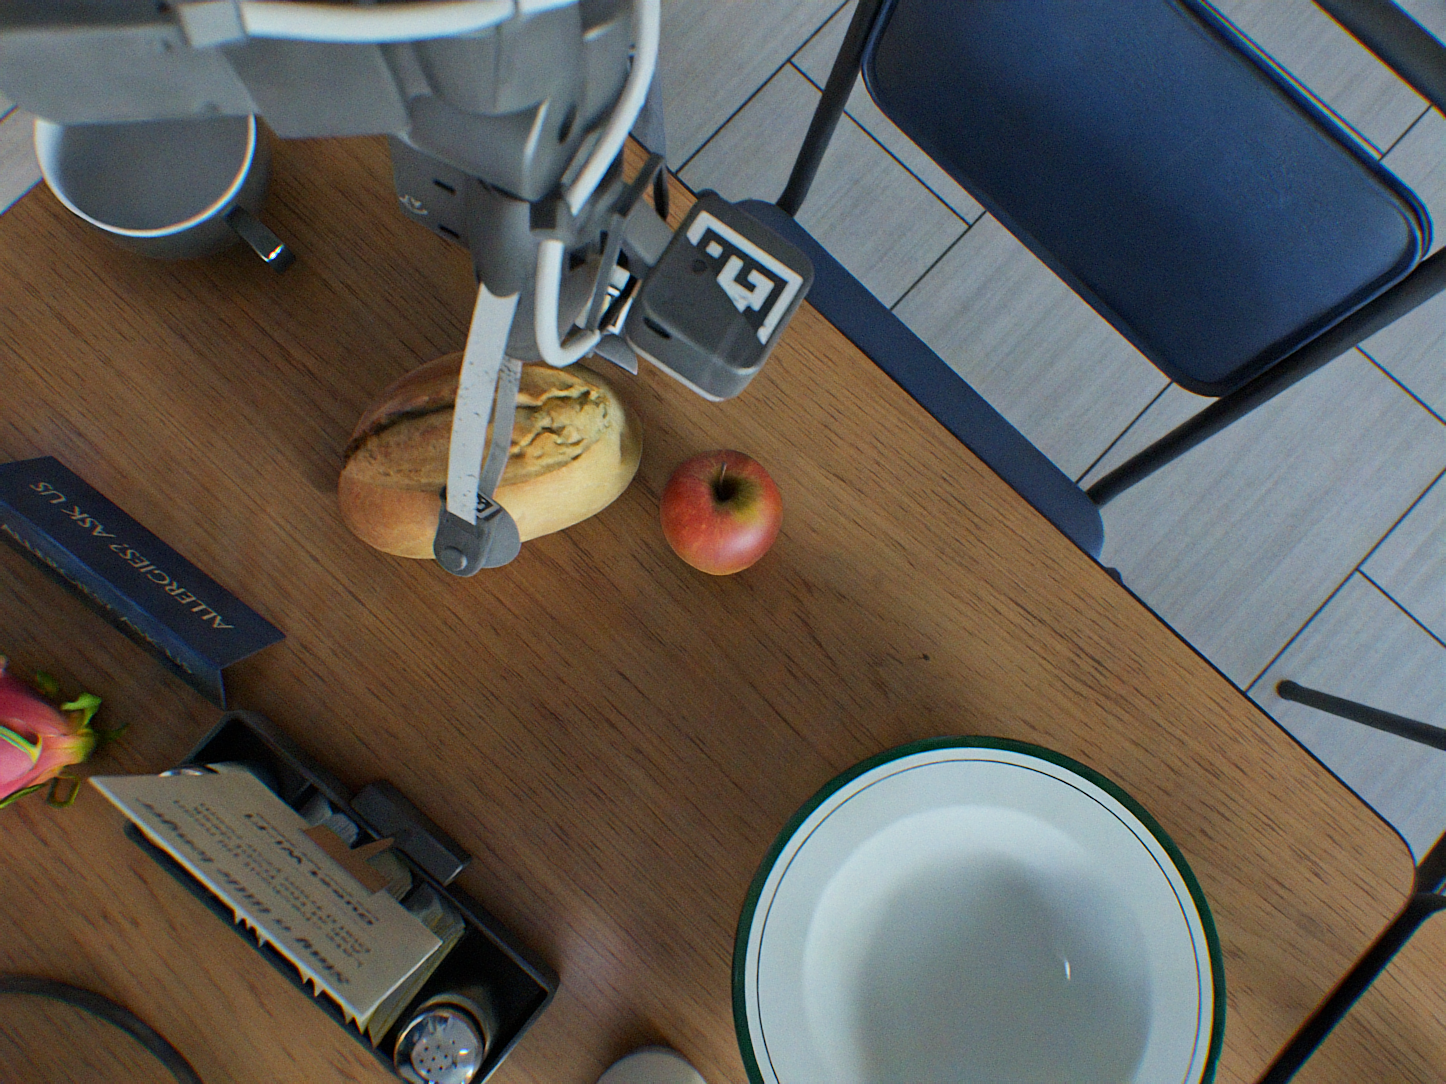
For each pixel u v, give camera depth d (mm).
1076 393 1437
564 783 627
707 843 626
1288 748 640
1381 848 635
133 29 253
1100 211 761
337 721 628
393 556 639
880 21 788
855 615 642
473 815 624
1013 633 644
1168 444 877
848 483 651
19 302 650
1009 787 598
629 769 629
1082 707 640
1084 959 612
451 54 277
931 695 638
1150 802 635
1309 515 1427
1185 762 638
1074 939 614
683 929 620
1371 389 1448
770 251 416
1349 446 1438
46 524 590
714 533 585
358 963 382
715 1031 614
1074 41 685
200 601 612
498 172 330
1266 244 689
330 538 640
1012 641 643
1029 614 645
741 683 636
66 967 610
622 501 647
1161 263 755
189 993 610
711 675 636
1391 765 1393
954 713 638
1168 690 642
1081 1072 598
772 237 418
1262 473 1431
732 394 420
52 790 608
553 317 366
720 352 401
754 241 415
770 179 1459
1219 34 632
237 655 594
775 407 655
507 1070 609
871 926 614
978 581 647
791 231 978
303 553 638
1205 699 642
